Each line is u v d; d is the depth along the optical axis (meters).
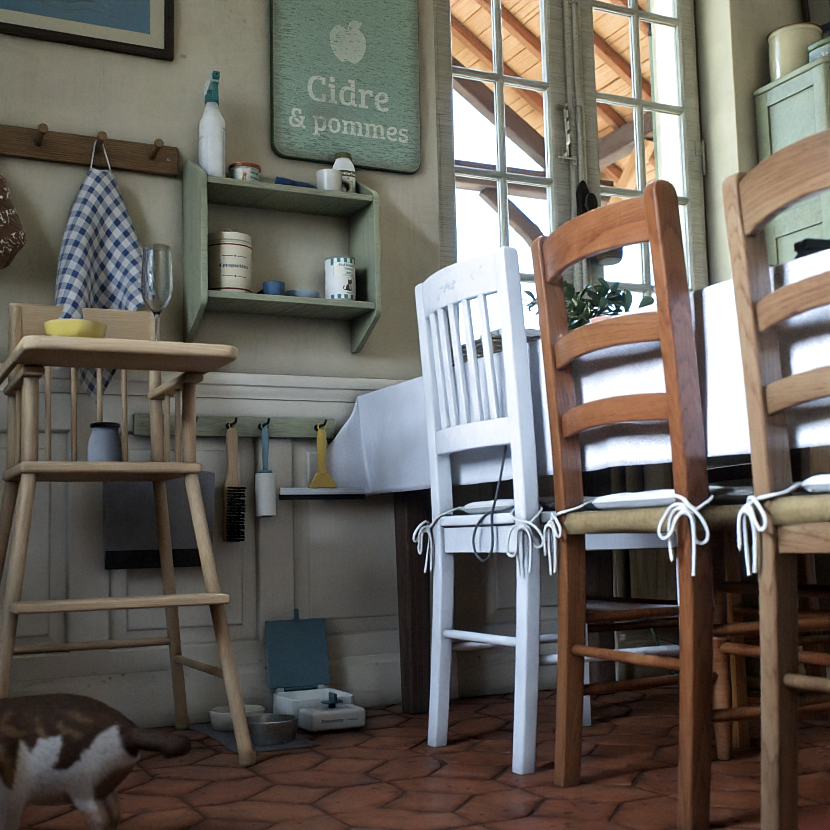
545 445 2.072
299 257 2.871
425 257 3.032
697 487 1.628
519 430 2.036
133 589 2.582
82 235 2.516
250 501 2.735
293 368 2.832
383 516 2.876
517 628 2.020
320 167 2.924
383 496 2.882
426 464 2.499
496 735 2.359
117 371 2.600
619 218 1.720
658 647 2.119
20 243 2.473
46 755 1.493
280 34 2.888
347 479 2.799
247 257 2.681
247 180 2.660
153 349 2.003
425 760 2.113
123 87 2.717
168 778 2.015
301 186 2.754
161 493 2.457
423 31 3.104
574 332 1.843
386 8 3.031
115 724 1.526
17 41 2.618
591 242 1.773
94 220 2.550
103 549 2.560
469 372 2.157
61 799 1.506
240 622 2.684
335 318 2.880
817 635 2.264
